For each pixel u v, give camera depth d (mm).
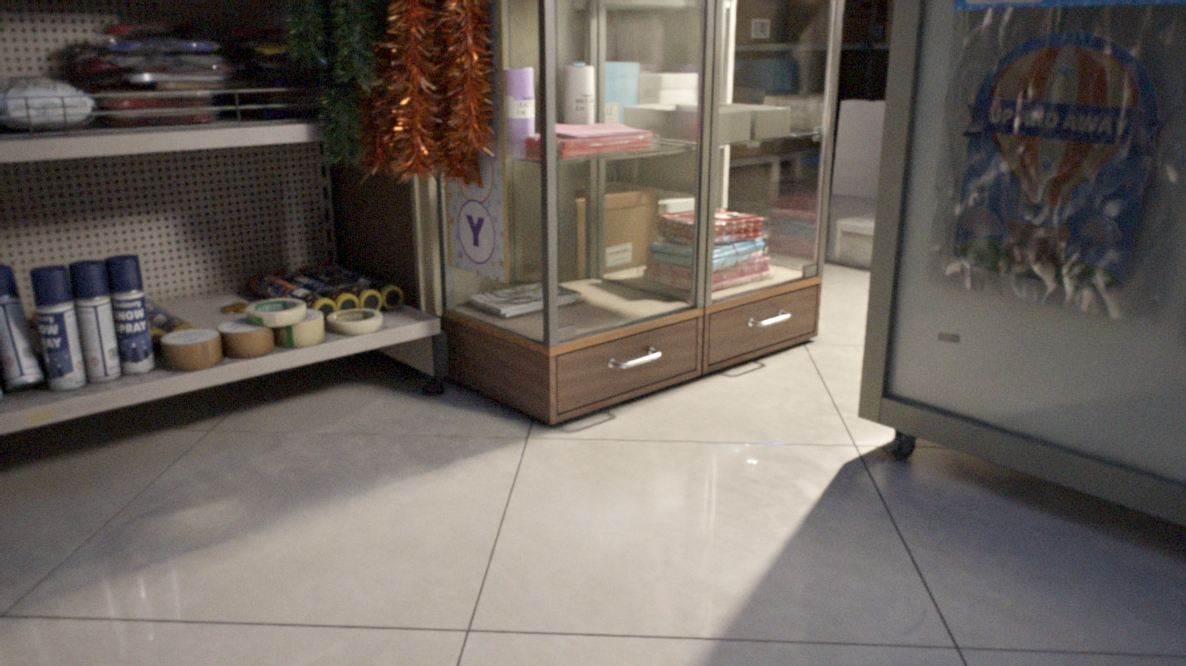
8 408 1443
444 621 1209
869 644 1167
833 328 2433
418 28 1657
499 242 1777
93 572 1319
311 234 2178
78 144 1508
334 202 2220
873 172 4419
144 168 1909
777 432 1790
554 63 1611
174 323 1701
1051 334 1433
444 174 1740
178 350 1588
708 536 1416
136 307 1558
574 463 1657
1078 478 1426
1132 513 1489
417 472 1622
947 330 1559
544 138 1640
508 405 1918
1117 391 1378
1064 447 1452
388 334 1836
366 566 1334
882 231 1592
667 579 1303
